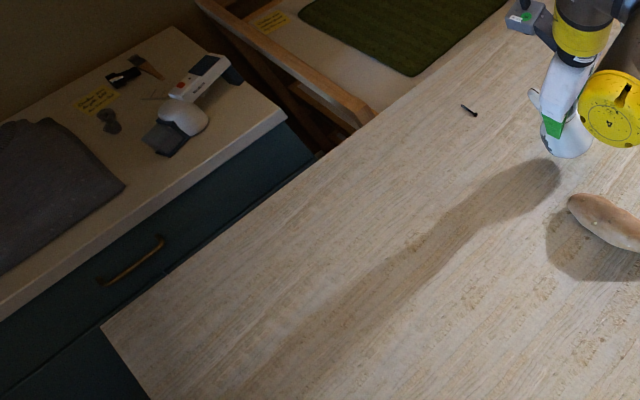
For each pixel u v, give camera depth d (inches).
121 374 41.24
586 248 27.65
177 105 37.05
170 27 46.04
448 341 25.18
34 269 32.88
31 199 33.23
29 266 33.02
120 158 37.73
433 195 30.00
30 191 33.49
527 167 30.82
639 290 26.20
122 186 35.57
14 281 32.46
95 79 42.65
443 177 30.69
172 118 36.77
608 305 25.84
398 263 27.66
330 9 48.67
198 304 26.86
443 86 34.92
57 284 34.03
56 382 37.38
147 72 42.57
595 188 29.77
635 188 29.65
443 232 28.60
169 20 45.98
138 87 41.87
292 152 43.19
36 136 36.37
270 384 24.42
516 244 27.98
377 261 27.78
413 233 28.65
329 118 53.10
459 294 26.52
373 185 30.60
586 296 26.15
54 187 33.61
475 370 24.35
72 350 37.10
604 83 13.52
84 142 38.78
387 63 43.96
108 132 38.93
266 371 24.77
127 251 36.56
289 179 44.36
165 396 24.32
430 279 27.05
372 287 26.95
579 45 19.15
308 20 47.64
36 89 41.21
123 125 39.58
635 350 24.54
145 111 40.31
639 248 26.12
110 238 34.82
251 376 24.66
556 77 21.04
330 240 28.64
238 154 39.44
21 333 33.83
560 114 22.15
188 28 47.49
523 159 31.17
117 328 26.32
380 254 28.01
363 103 37.48
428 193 30.10
